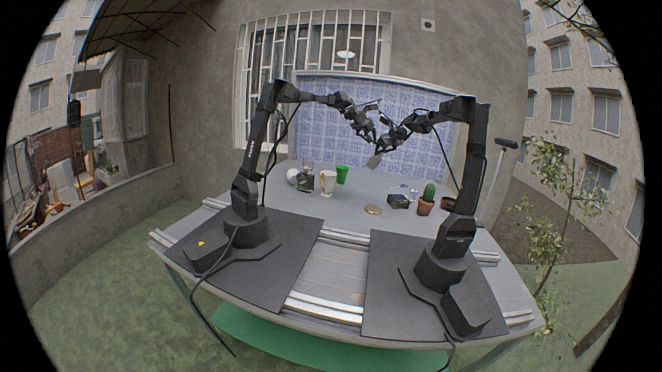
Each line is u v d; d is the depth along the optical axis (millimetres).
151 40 1548
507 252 1682
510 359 503
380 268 440
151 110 2032
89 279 670
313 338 768
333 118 1389
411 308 323
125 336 511
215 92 1659
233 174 1985
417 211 833
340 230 600
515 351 539
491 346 683
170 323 787
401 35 1073
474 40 881
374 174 1362
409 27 1022
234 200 463
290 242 513
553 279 994
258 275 387
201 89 1685
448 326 260
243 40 1439
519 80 850
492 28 750
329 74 1223
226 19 1294
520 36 642
